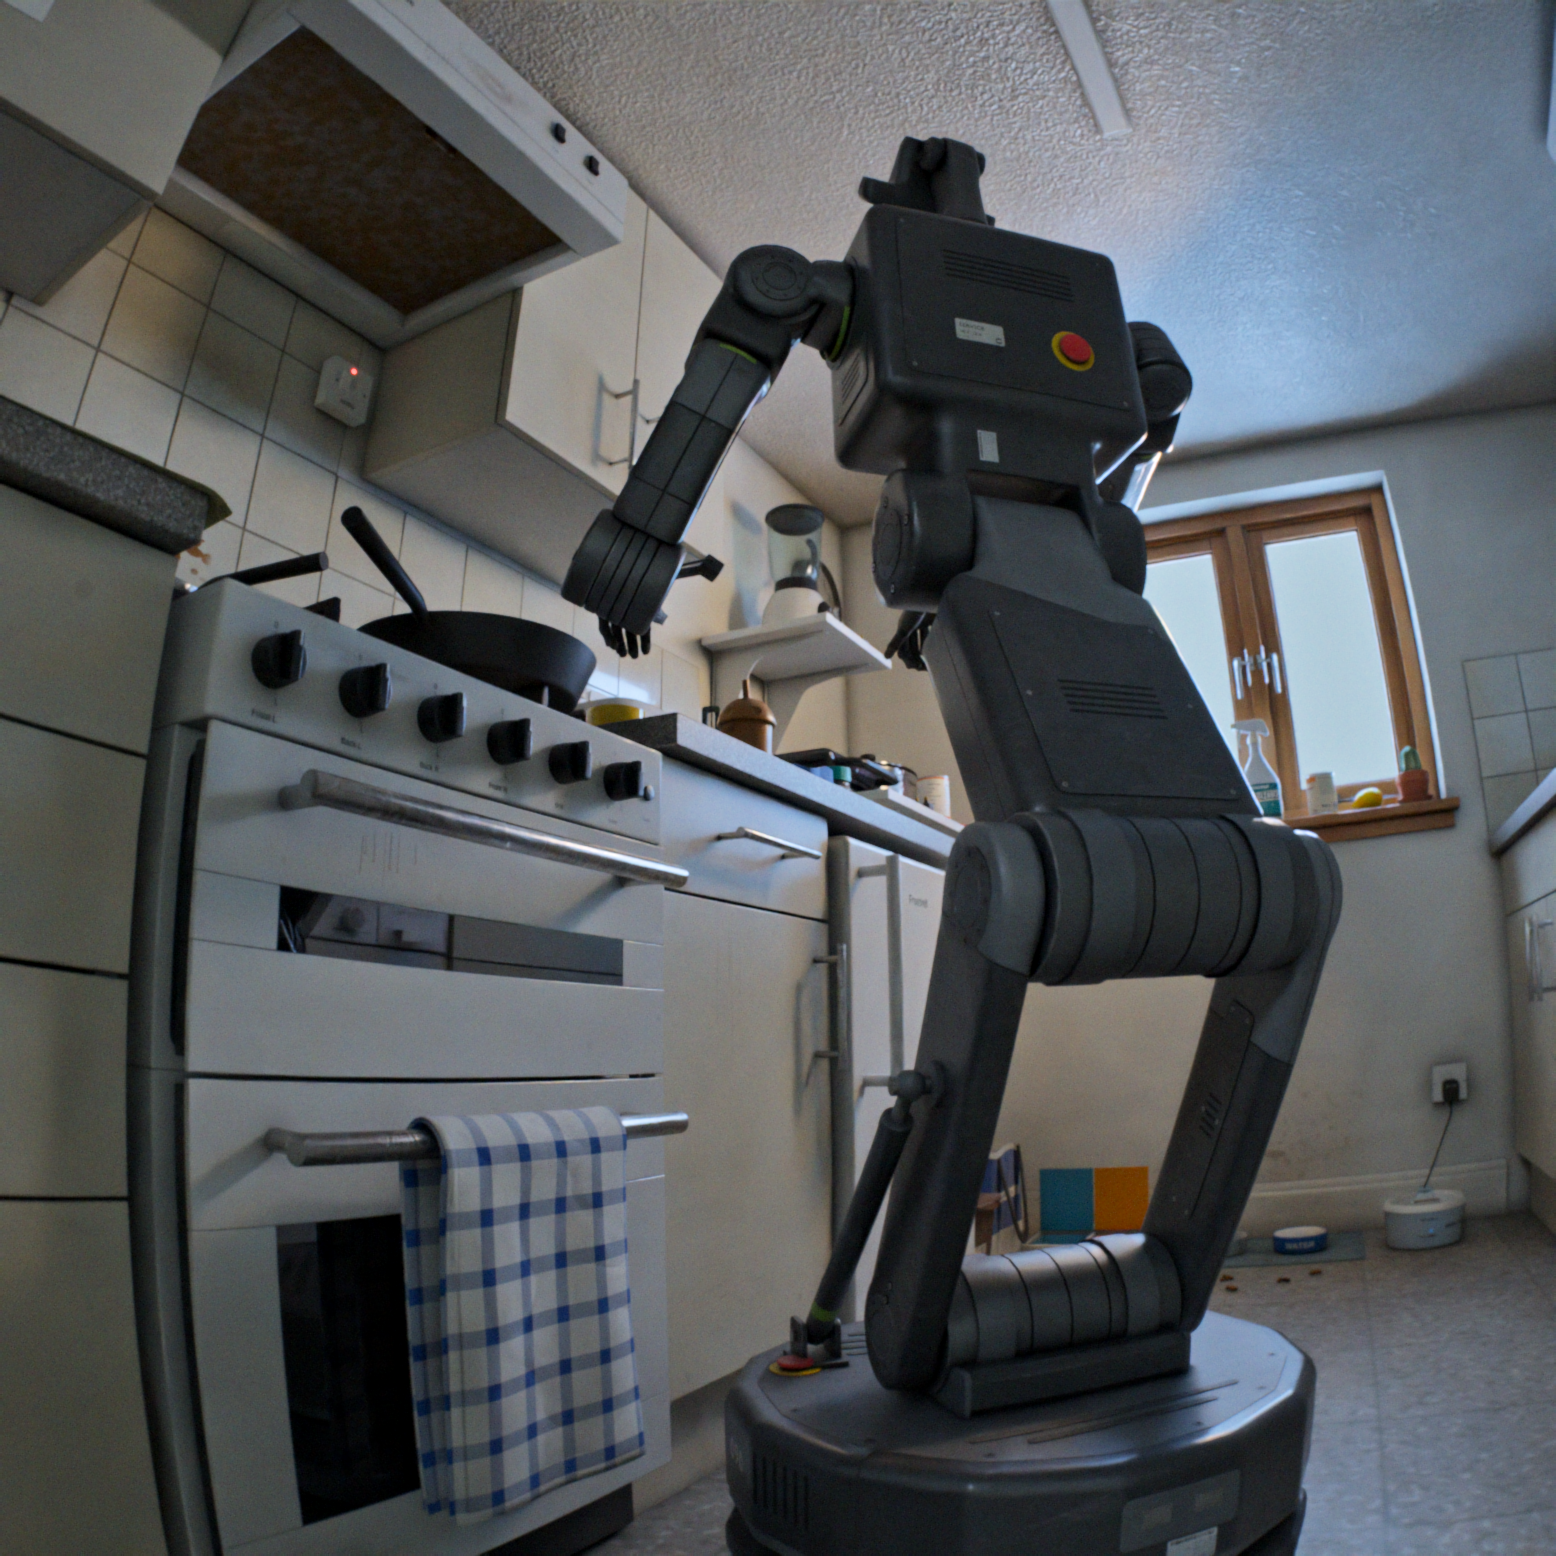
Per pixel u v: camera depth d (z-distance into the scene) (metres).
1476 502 2.406
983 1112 0.696
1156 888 0.681
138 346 1.194
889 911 1.524
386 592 1.597
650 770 1.122
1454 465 2.451
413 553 1.658
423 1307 0.685
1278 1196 2.279
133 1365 0.520
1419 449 2.506
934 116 1.663
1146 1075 2.519
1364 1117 2.239
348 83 1.086
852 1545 0.626
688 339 1.941
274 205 1.282
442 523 1.734
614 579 0.962
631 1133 0.896
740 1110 1.234
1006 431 0.984
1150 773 0.763
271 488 1.402
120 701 0.614
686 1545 0.911
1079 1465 0.606
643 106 1.633
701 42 1.495
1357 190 1.723
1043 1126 2.607
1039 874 0.671
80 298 1.105
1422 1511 0.768
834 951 1.511
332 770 0.740
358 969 0.735
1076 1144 2.556
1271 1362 0.756
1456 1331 1.301
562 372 1.572
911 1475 0.626
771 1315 1.224
